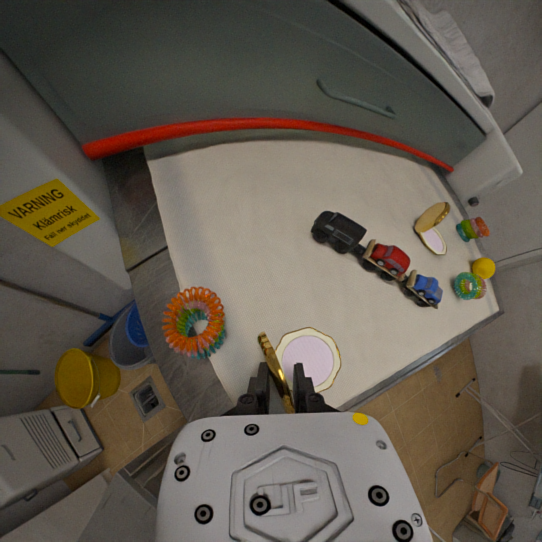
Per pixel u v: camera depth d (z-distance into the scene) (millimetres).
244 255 154
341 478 61
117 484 115
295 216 165
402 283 245
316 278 194
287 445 66
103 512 99
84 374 390
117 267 109
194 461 51
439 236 259
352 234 160
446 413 1591
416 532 50
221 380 170
